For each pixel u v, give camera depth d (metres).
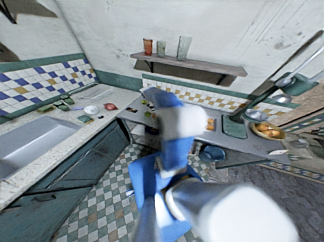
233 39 0.519
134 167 0.495
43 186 0.525
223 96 0.806
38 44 0.622
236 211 0.146
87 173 0.804
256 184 1.205
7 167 0.555
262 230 0.134
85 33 0.722
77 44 0.799
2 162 0.595
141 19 0.563
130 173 0.477
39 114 0.708
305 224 0.978
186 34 0.559
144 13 0.538
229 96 0.790
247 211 0.147
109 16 0.595
